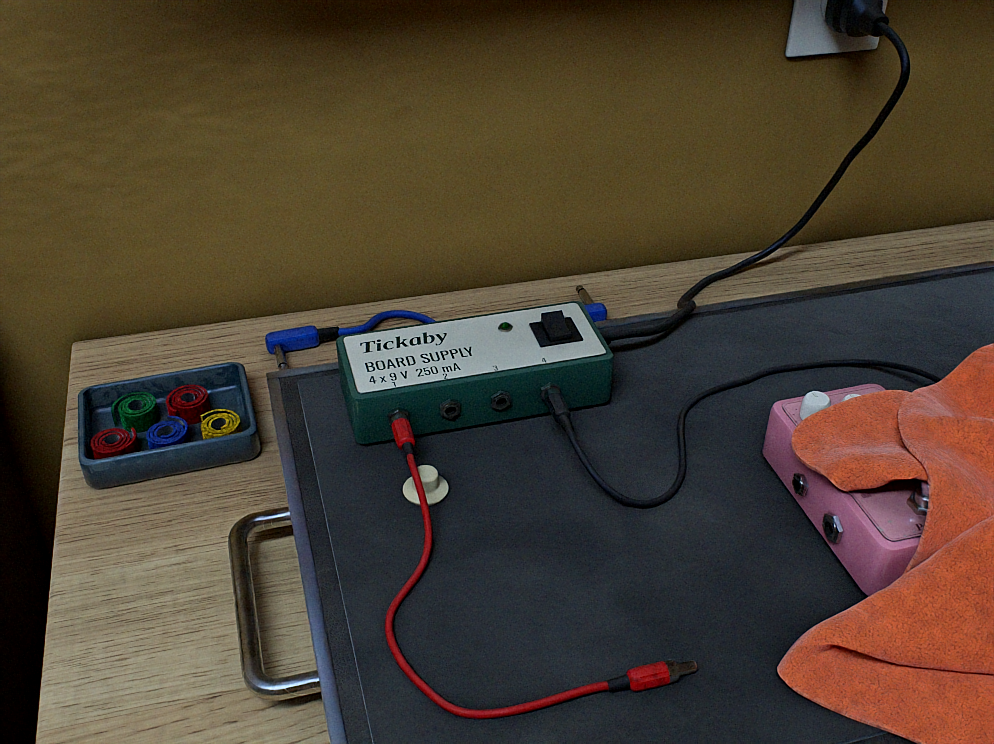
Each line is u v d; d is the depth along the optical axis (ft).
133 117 2.170
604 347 2.021
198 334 2.437
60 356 2.453
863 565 1.673
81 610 1.808
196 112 2.196
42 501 2.684
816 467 1.705
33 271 2.313
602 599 1.693
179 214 2.319
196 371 2.216
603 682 1.544
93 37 2.059
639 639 1.632
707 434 2.009
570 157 2.478
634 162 2.529
